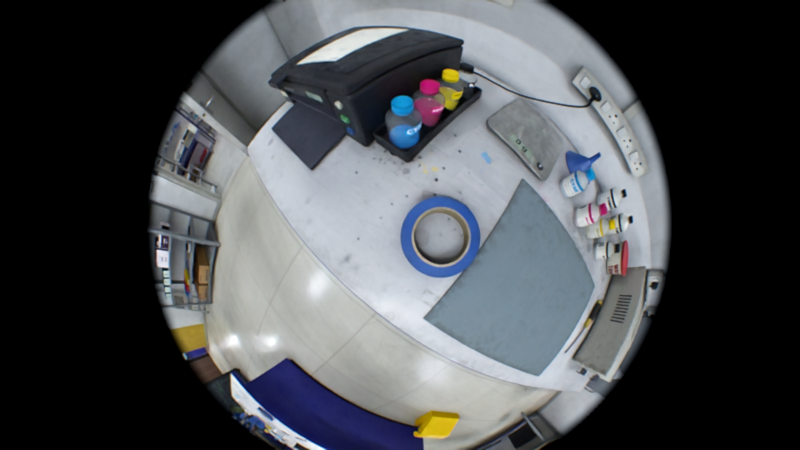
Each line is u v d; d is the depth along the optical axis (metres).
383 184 0.298
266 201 1.096
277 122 0.322
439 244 0.282
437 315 0.262
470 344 0.251
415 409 0.816
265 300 0.973
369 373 0.899
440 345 0.255
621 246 0.187
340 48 0.179
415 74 0.223
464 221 0.262
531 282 0.266
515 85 0.333
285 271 1.014
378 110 0.242
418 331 0.260
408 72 0.208
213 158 1.282
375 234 0.285
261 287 0.989
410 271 0.276
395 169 0.302
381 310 0.267
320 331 0.951
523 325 0.252
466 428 0.688
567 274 0.264
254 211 1.086
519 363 0.234
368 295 0.271
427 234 0.285
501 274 0.270
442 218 0.288
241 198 1.111
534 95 0.311
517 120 0.303
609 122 0.105
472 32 0.220
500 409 0.739
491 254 0.275
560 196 0.294
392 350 0.936
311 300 0.986
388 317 0.265
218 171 1.206
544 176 0.282
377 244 0.283
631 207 0.157
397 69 0.189
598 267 0.262
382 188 0.297
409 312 0.266
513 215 0.285
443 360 0.918
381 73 0.175
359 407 0.797
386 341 0.947
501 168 0.302
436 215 0.289
